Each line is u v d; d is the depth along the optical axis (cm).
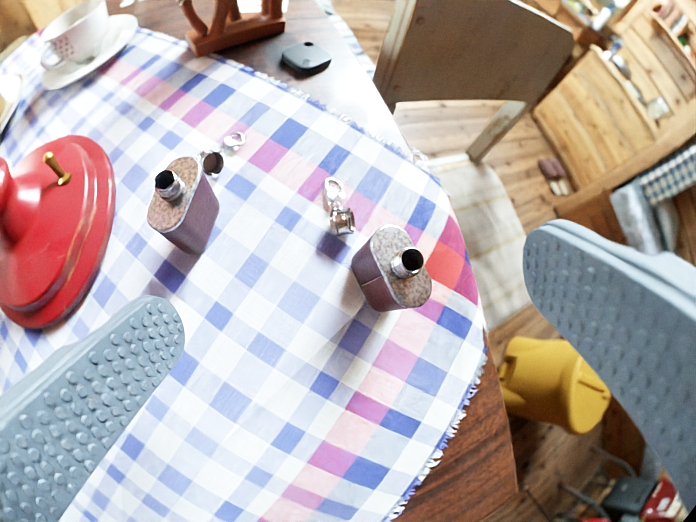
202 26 18.8
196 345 13.4
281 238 16.2
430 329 15.3
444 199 18.9
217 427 11.8
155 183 10.6
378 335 14.9
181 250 15.1
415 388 14.0
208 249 15.4
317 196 17.5
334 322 14.9
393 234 12.3
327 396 13.3
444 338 15.1
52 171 12.6
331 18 147.2
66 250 11.7
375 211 17.7
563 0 79.4
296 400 13.1
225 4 17.4
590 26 72.7
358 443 12.4
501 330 90.1
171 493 9.4
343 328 14.8
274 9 21.0
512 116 47.7
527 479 64.3
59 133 16.6
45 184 12.0
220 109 19.1
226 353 13.5
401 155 19.6
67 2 87.2
